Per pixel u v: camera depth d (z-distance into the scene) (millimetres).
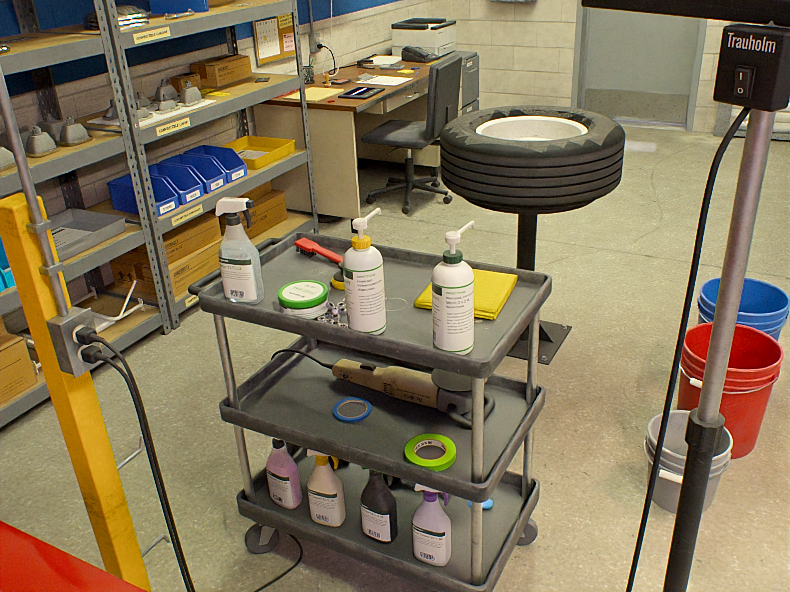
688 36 5845
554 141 2553
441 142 2788
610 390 2848
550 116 2965
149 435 1406
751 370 2276
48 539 2274
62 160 2729
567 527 2229
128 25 2968
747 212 806
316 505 2016
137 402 1363
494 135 2951
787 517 2224
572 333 3240
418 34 5297
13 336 2768
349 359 2184
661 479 2232
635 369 2968
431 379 1881
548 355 3074
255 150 4128
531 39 6276
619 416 2701
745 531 2182
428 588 2049
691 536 1021
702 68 5754
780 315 2614
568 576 2065
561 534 2205
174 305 3392
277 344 3264
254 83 3795
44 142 2742
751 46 716
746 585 2010
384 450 1806
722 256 3871
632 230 4230
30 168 2619
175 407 2871
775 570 2050
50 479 2524
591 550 2145
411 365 2133
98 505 1547
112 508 1570
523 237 2973
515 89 6528
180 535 2267
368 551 1902
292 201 4485
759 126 763
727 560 2089
